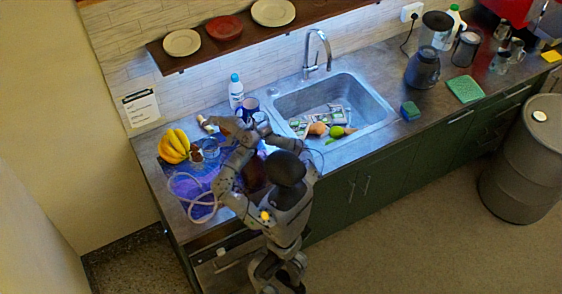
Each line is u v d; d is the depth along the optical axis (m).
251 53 2.075
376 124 2.111
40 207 2.109
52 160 1.948
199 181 1.926
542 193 2.493
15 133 1.753
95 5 1.538
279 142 1.828
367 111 2.313
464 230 2.792
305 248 2.562
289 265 2.297
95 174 2.144
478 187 2.985
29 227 1.765
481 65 2.364
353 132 2.231
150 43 1.751
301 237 2.012
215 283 2.268
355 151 2.018
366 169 2.216
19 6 1.417
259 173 1.783
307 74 2.252
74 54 1.644
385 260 2.678
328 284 2.593
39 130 1.803
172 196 1.882
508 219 2.771
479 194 2.952
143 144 2.052
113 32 1.648
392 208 2.895
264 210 1.571
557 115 2.389
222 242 1.991
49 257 1.870
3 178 1.694
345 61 2.377
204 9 1.777
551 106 2.430
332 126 2.335
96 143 2.009
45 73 1.637
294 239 1.833
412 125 2.109
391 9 2.336
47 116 1.775
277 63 2.208
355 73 2.323
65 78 1.696
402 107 2.142
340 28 2.250
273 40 2.084
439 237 2.765
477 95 2.220
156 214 2.626
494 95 2.261
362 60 2.388
